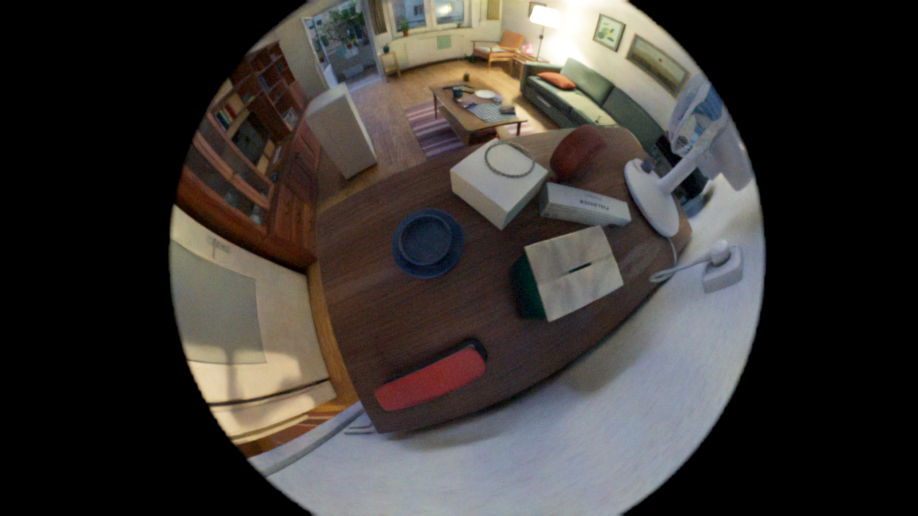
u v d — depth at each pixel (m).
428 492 0.076
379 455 0.146
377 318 0.244
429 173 0.313
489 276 0.261
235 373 0.308
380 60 2.121
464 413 0.206
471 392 0.216
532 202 0.295
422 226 0.278
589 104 1.558
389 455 0.147
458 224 0.270
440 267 0.258
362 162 1.605
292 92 1.091
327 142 1.182
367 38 2.113
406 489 0.079
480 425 0.189
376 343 0.234
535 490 0.056
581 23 0.837
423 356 0.230
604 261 0.173
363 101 2.255
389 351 0.231
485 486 0.077
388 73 2.486
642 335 0.179
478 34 2.158
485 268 0.264
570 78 1.621
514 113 1.308
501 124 1.274
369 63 2.947
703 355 0.056
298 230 1.179
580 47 1.242
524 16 1.394
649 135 1.145
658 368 0.102
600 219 0.259
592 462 0.059
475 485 0.080
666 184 0.246
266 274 0.881
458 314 0.247
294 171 1.224
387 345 0.234
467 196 0.277
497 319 0.245
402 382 0.175
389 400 0.171
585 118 1.443
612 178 0.318
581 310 0.245
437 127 1.891
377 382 0.217
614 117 1.451
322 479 0.063
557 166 0.252
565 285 0.167
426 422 0.200
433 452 0.148
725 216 0.147
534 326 0.241
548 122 1.965
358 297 0.252
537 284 0.169
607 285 0.165
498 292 0.255
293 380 0.752
